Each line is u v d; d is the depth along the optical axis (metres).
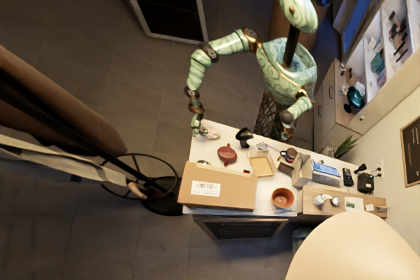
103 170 0.639
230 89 1.708
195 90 0.704
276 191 0.977
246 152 0.908
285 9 0.553
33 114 0.414
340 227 0.253
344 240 0.230
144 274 1.169
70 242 0.988
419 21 1.161
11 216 0.870
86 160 0.557
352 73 1.925
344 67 1.778
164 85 1.377
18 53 0.937
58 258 0.952
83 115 0.553
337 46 2.928
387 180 1.541
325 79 1.953
